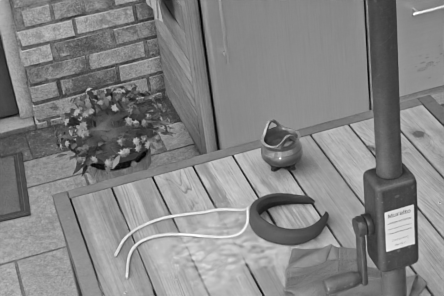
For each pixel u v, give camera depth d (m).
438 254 2.078
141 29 4.118
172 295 2.069
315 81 3.693
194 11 3.484
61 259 3.465
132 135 3.483
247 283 2.072
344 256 2.071
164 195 2.354
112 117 3.495
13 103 4.206
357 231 1.653
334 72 3.699
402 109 2.539
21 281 3.396
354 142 2.443
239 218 2.252
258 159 2.430
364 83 3.754
